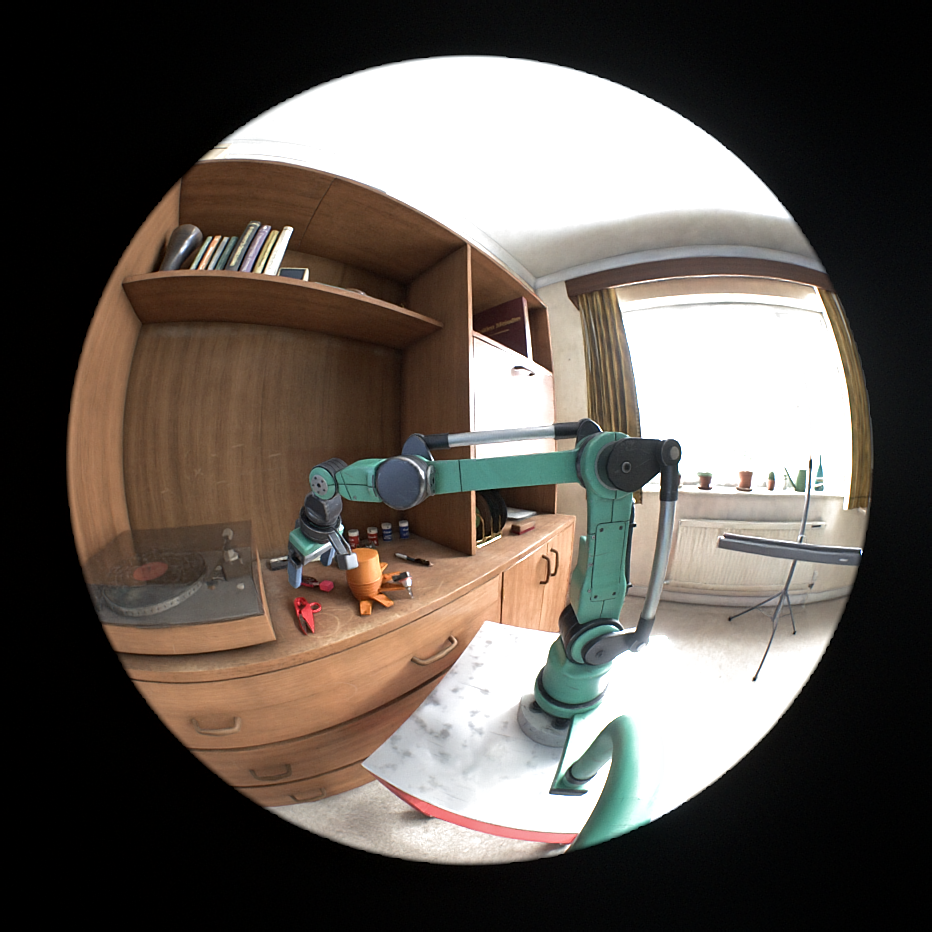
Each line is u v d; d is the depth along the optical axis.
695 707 0.344
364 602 0.422
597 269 1.400
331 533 0.272
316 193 0.310
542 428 0.271
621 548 0.208
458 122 0.349
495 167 0.652
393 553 0.702
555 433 0.268
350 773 0.216
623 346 1.263
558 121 0.280
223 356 0.429
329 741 0.226
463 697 0.300
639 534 1.387
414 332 0.755
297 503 0.634
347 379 0.747
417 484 0.223
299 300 0.454
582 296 1.395
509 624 0.686
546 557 0.808
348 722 0.278
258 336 0.503
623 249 1.136
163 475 0.306
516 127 0.366
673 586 1.141
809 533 0.412
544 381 1.023
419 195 0.835
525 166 0.625
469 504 0.691
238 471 0.497
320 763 0.181
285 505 0.605
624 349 1.266
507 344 1.010
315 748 0.195
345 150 0.403
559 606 1.021
